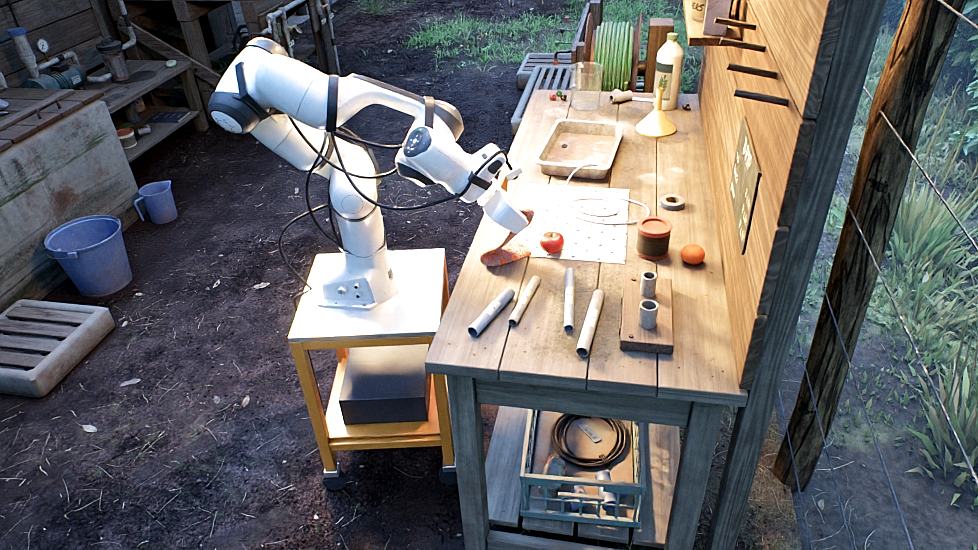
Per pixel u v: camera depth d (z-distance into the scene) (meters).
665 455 1.871
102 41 3.778
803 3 0.955
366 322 1.728
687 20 1.604
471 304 1.454
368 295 1.771
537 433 1.937
